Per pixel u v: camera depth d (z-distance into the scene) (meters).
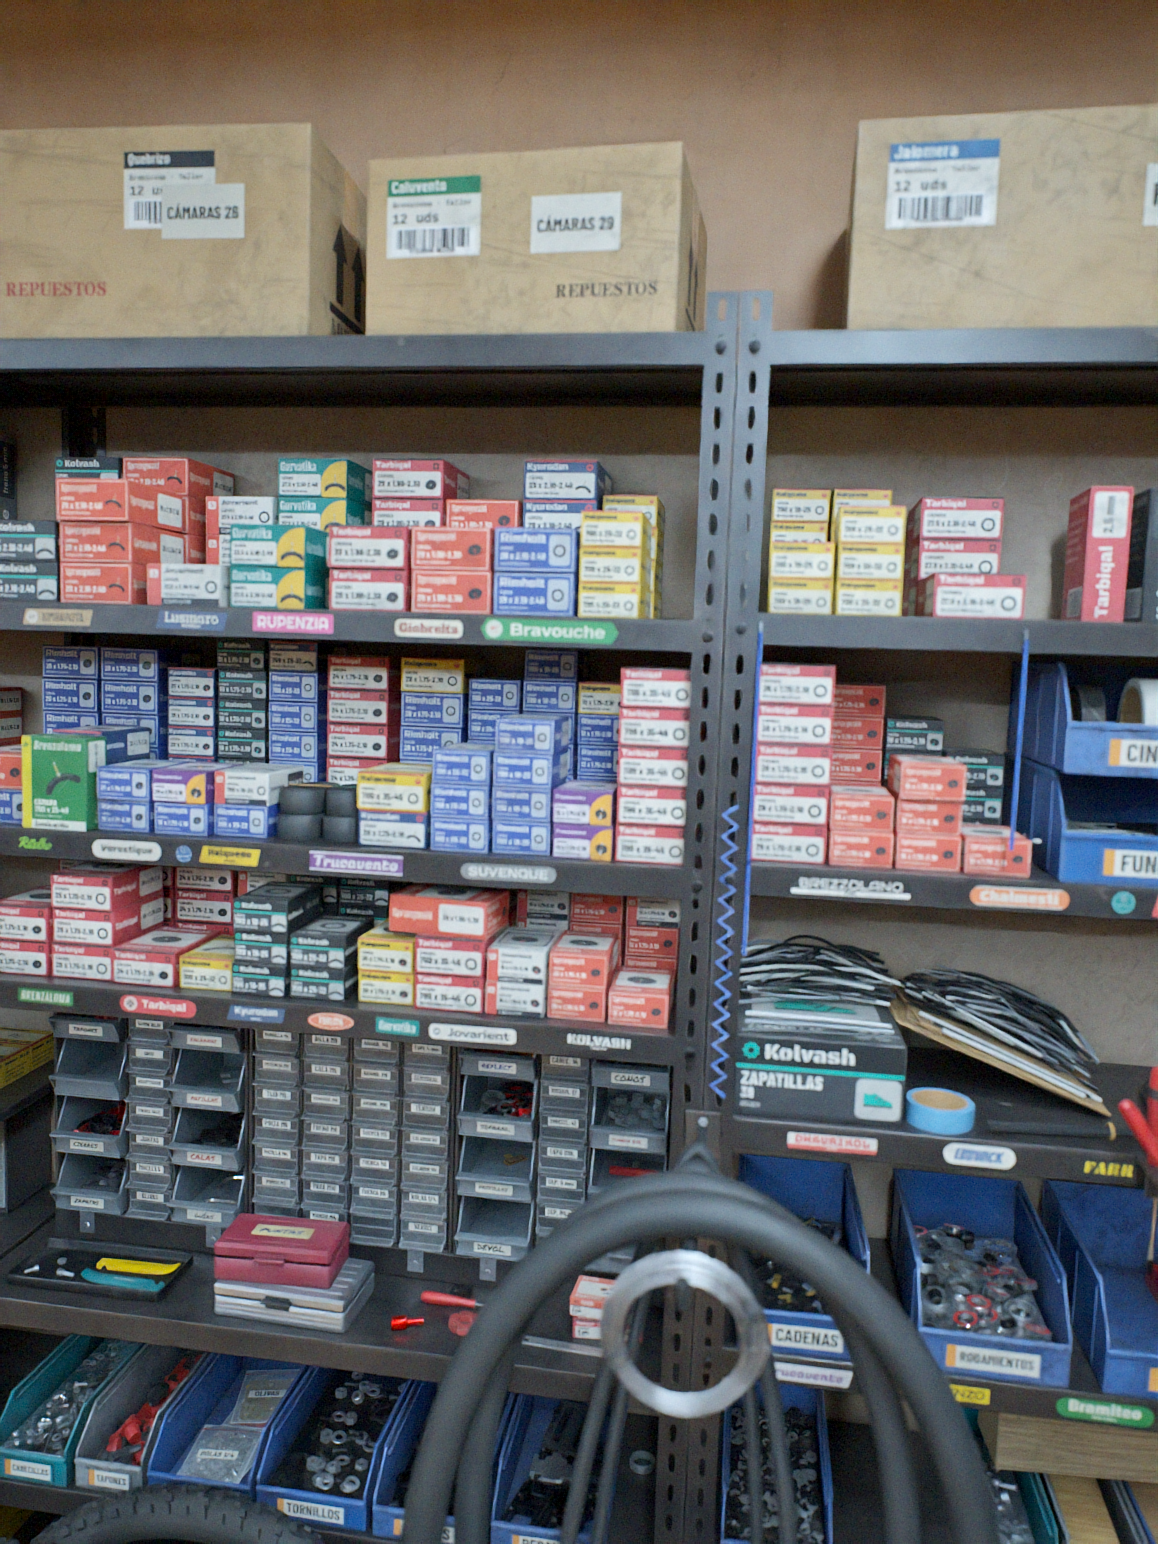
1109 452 1.475
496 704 1.510
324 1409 1.627
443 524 1.483
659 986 1.374
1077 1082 1.401
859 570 1.265
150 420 1.675
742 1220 1.037
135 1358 1.641
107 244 1.347
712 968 1.300
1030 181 1.188
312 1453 1.538
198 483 1.555
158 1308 1.481
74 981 1.452
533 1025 1.344
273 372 1.457
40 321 1.365
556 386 1.504
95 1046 1.711
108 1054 1.747
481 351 1.280
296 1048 1.584
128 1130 1.621
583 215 1.260
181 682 1.578
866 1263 1.351
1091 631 1.206
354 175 1.601
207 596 1.377
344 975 1.400
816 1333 1.327
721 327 1.234
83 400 1.676
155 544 1.452
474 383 1.502
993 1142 1.272
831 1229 1.576
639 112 1.533
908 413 1.509
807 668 1.284
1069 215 1.183
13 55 1.663
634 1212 1.058
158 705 1.574
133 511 1.395
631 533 1.293
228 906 1.587
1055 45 1.446
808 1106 1.312
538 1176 1.545
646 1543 1.447
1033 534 1.499
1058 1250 1.475
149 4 1.624
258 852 1.377
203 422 1.663
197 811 1.408
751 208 1.522
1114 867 1.226
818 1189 1.604
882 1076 1.297
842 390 1.474
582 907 1.516
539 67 1.548
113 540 1.399
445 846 1.361
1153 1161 1.222
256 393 1.605
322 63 1.593
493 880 1.335
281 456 1.649
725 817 1.281
